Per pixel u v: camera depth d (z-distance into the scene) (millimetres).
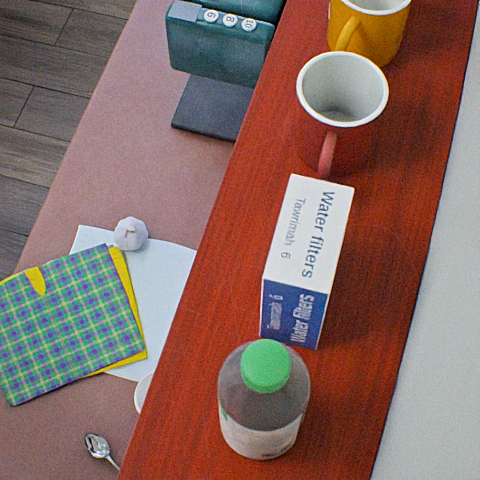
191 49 1245
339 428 752
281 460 741
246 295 805
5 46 2684
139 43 1567
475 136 653
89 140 1482
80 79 2625
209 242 827
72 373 1304
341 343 785
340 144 797
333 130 778
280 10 1214
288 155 866
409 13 942
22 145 2529
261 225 834
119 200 1434
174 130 1489
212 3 1211
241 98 1497
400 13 833
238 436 675
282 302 704
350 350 782
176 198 1435
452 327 499
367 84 821
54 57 2662
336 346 784
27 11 2743
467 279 491
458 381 417
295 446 746
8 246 2394
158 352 1325
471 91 788
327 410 759
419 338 678
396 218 837
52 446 1264
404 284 808
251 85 1281
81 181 1449
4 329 1333
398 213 839
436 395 483
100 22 2718
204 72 1286
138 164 1462
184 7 1203
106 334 1330
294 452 744
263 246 825
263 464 739
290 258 677
